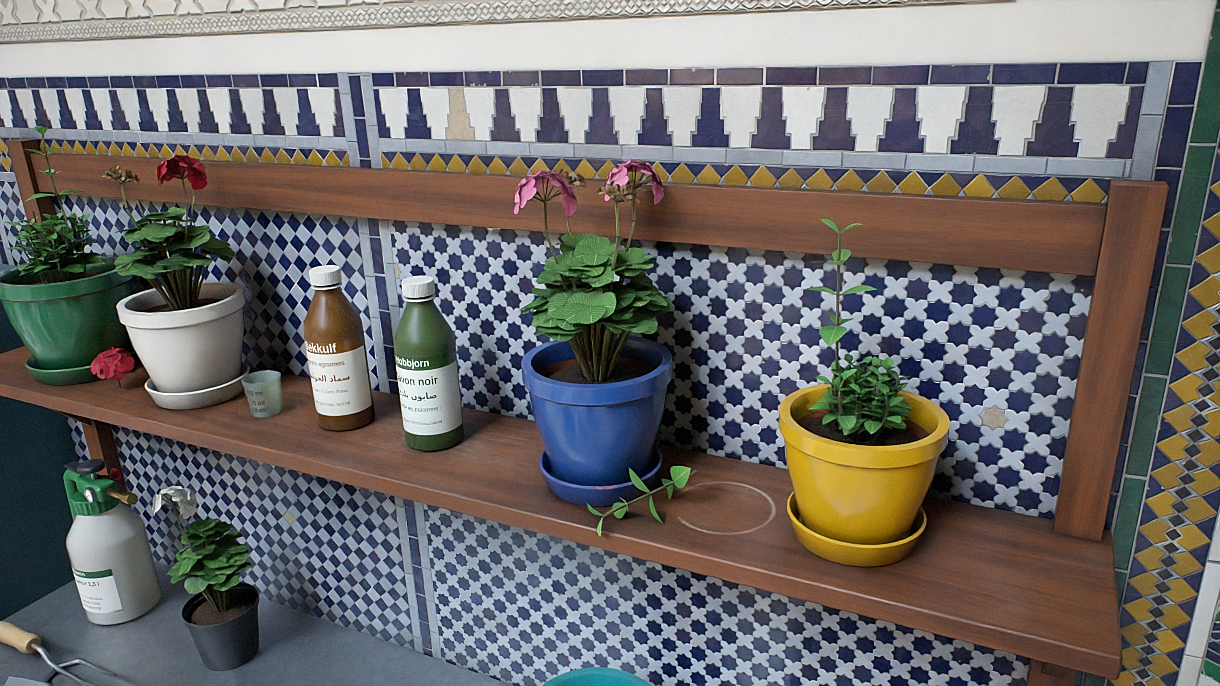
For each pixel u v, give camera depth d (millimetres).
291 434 1071
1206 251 710
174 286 1119
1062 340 781
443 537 1235
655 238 910
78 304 1211
